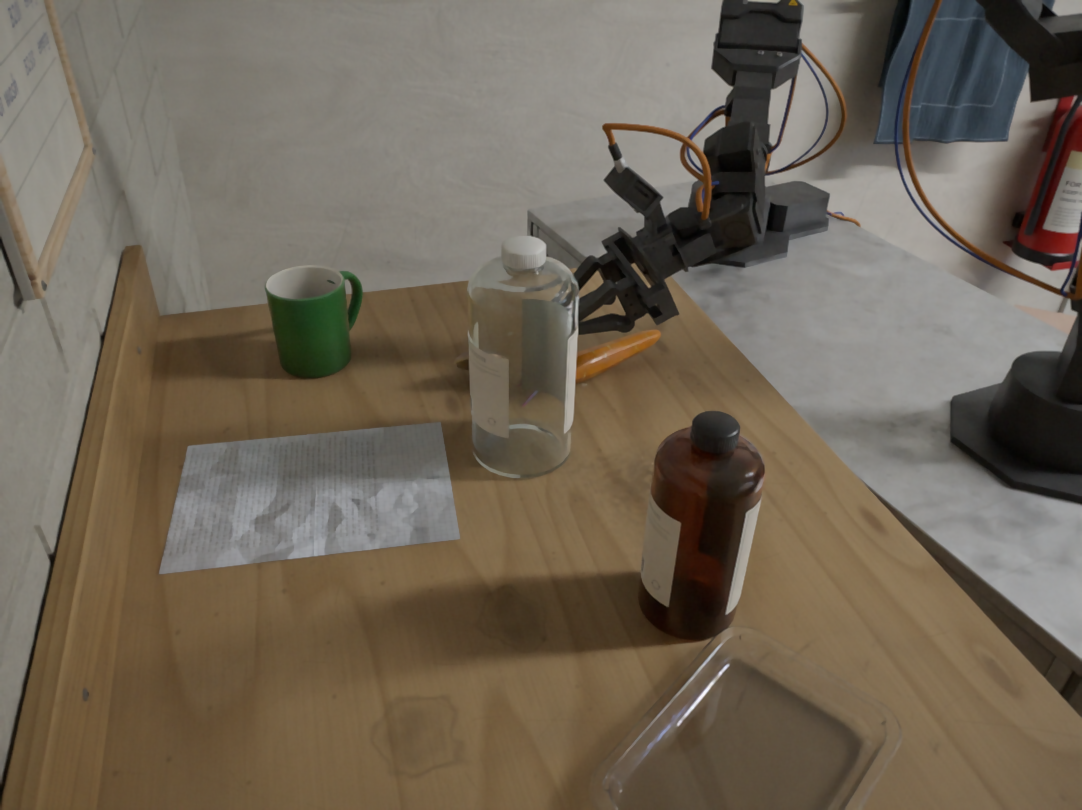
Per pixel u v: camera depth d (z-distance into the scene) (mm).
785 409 885
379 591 672
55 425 641
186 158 1657
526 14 1688
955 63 1933
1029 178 2273
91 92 934
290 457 805
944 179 2196
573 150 1870
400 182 1801
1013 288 2480
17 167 591
